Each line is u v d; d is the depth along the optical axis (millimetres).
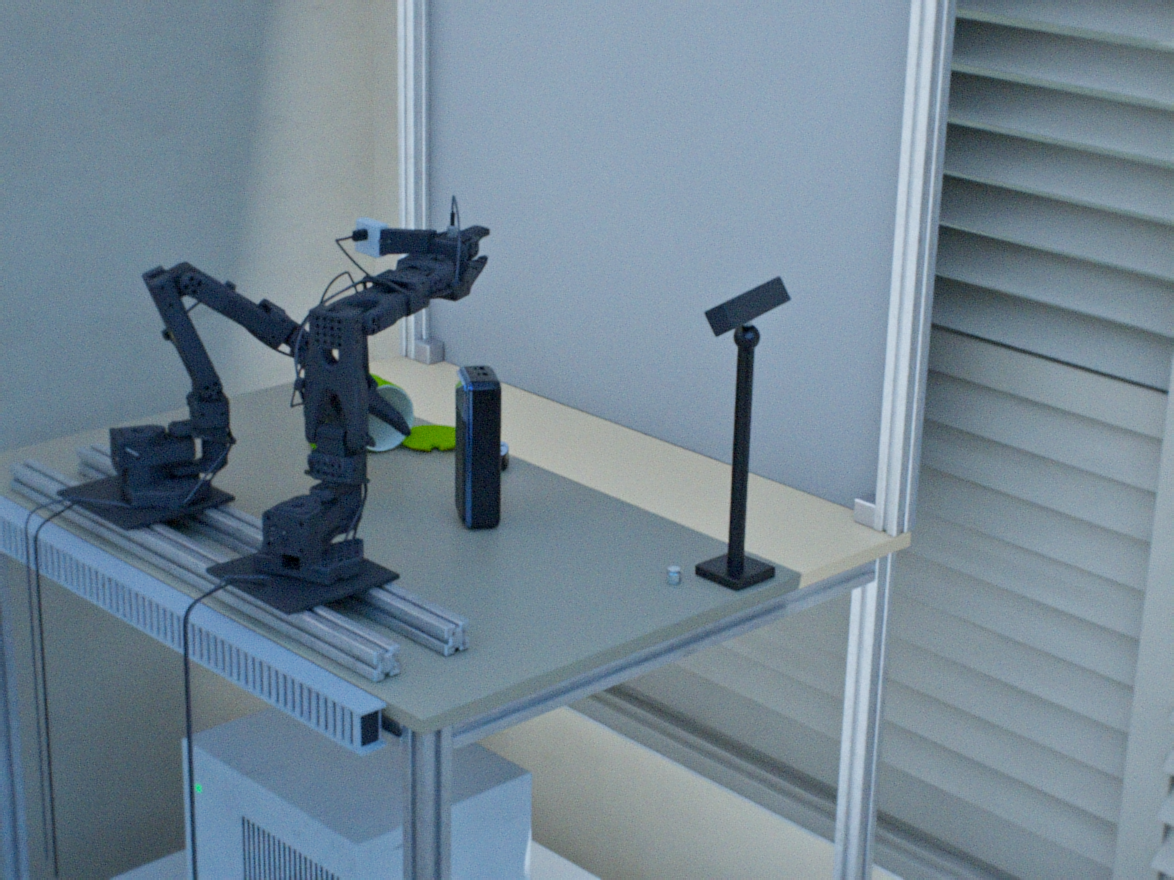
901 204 2304
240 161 2984
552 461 2610
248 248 3030
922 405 2382
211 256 2992
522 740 3166
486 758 2629
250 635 2141
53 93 2767
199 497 2362
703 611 2215
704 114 2522
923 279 2328
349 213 3133
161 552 2272
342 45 3048
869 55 2331
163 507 2342
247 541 2316
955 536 2570
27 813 3027
